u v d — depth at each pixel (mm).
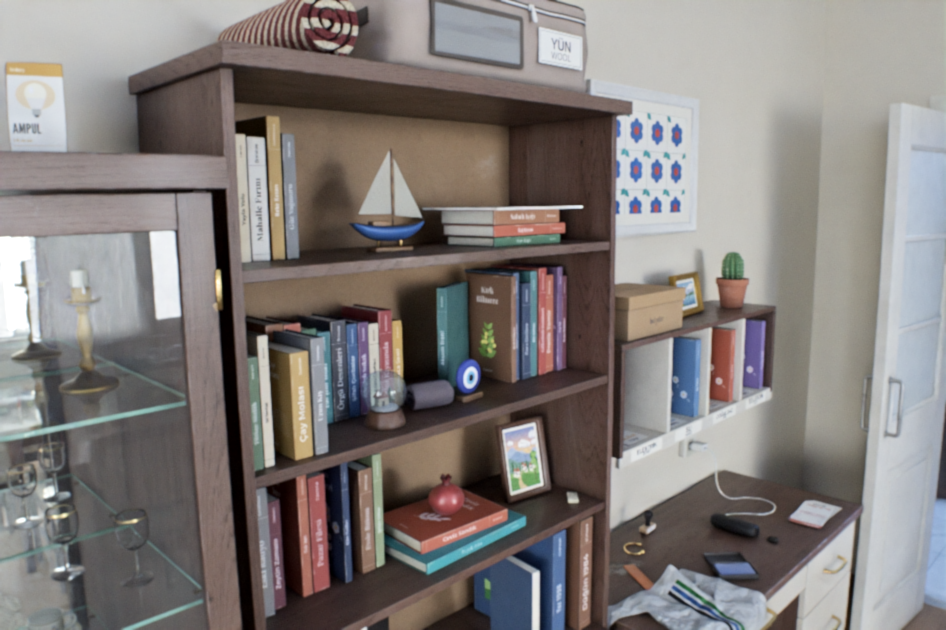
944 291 2833
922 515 2974
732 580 1970
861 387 3218
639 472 2401
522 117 1588
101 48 1138
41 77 867
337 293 1474
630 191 2188
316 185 1415
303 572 1276
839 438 3312
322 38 1044
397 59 1178
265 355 1069
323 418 1142
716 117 2533
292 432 1113
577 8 1465
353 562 1382
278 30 1064
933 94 2881
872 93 3047
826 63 3167
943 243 2799
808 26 3021
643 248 2284
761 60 2739
